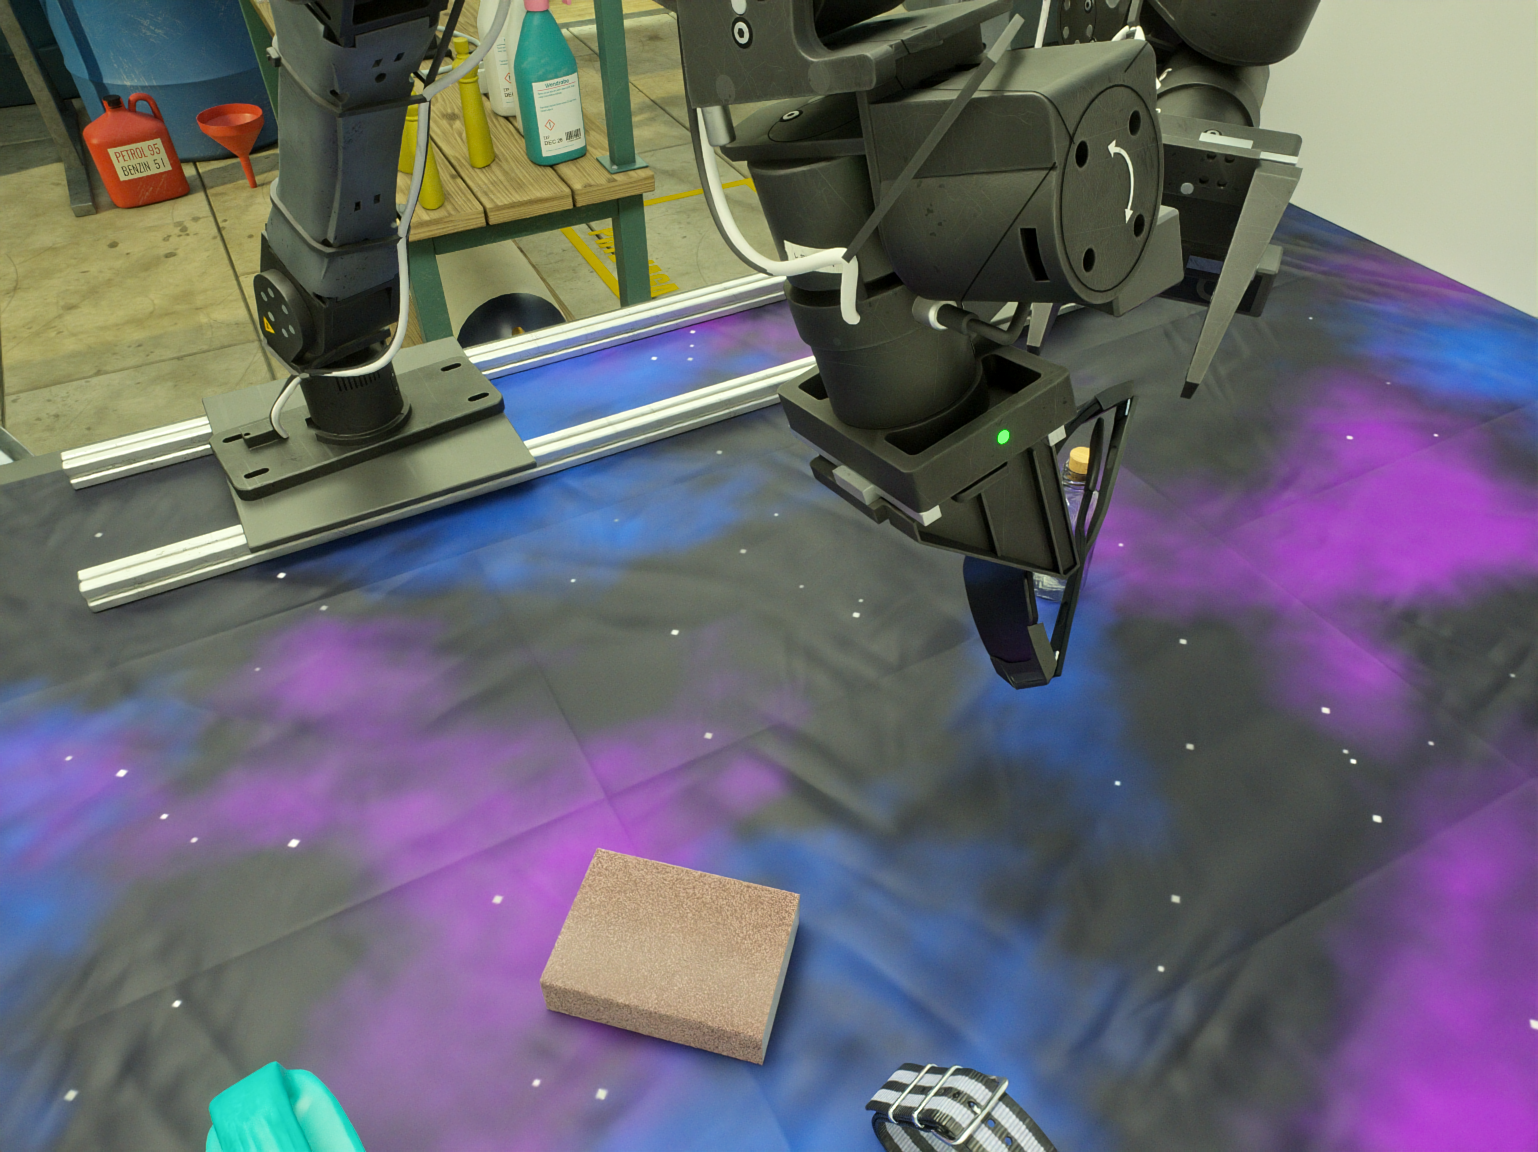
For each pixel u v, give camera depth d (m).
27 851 0.556
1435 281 0.982
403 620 0.674
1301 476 0.778
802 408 0.429
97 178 3.053
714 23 0.322
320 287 0.632
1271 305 0.953
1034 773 0.589
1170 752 0.600
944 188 0.308
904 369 0.380
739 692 0.631
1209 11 0.531
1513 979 0.506
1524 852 0.555
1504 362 0.885
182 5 2.883
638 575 0.703
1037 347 0.527
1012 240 0.300
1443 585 0.696
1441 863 0.550
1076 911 0.530
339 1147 0.414
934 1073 0.427
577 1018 0.491
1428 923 0.526
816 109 0.362
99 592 0.671
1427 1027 0.490
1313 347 0.903
